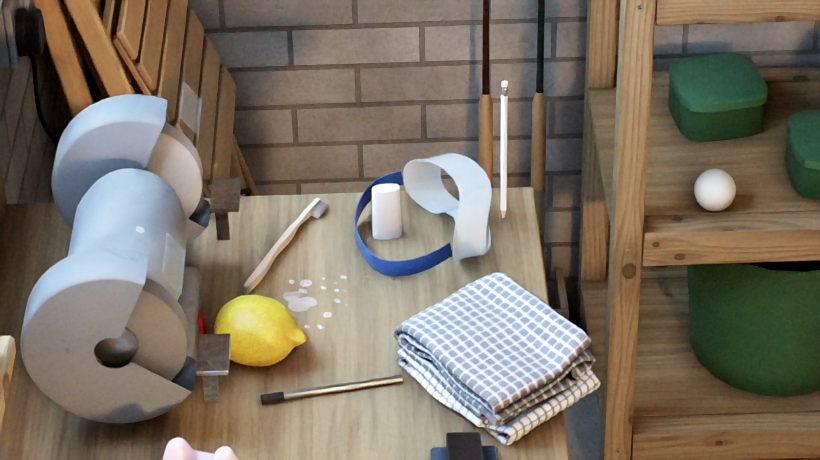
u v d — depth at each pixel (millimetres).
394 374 2269
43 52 3053
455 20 3455
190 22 3262
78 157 2310
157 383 2133
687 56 3507
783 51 3506
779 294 3283
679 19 2922
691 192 3213
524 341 2212
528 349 2204
